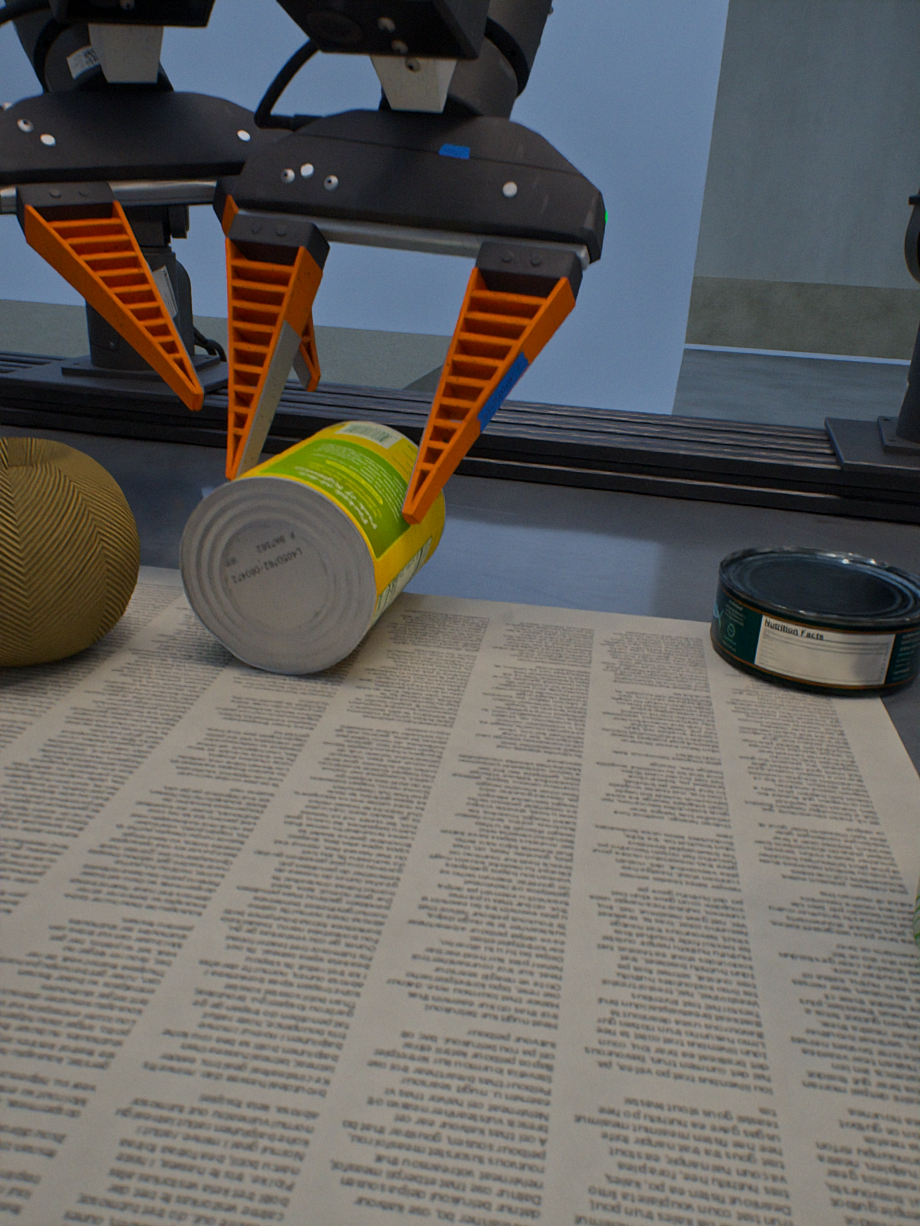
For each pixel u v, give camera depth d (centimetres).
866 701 39.0
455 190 40.6
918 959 25.7
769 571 43.2
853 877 28.7
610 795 31.9
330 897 26.7
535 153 40.1
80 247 43.4
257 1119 20.3
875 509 61.6
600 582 49.6
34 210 43.0
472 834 29.6
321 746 33.8
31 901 26.0
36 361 80.9
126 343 72.1
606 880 27.9
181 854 28.1
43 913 25.6
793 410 519.4
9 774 31.4
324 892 26.9
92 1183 18.9
